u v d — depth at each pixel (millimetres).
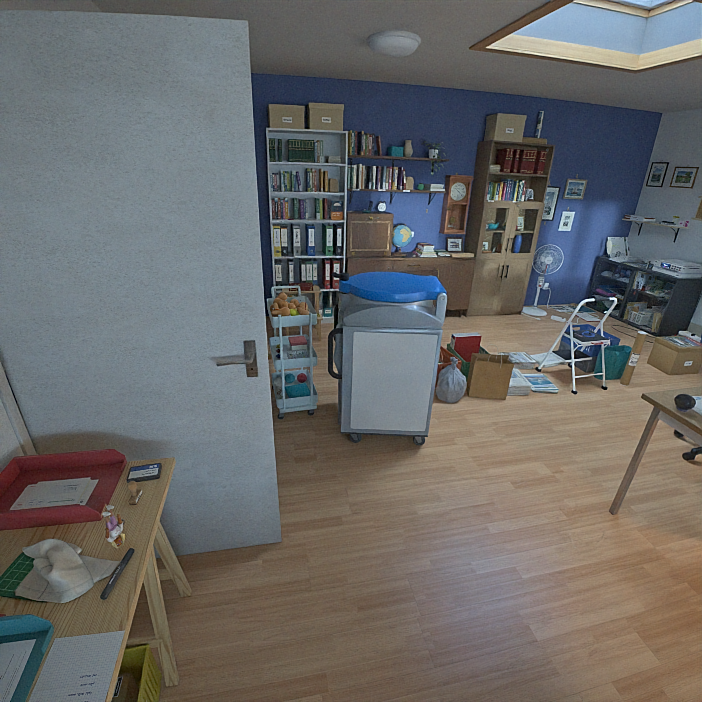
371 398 2380
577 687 1321
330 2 2095
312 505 2087
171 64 1018
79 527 1061
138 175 1113
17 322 1211
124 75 1006
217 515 1713
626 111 4558
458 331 4497
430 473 2337
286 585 1668
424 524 1989
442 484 2254
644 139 4754
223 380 1444
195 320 1328
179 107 1064
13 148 1020
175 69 1025
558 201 4882
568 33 2770
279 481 2244
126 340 1309
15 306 1190
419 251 4573
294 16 2302
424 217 4630
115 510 1122
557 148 4590
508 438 2668
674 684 1317
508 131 4107
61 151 1048
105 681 728
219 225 1217
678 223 4558
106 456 1282
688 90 3484
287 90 3806
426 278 2444
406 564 1776
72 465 1271
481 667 1386
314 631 1495
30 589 879
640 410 3026
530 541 1900
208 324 1344
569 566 1772
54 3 1648
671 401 1732
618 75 3210
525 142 4172
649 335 4560
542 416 2925
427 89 4049
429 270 4531
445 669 1380
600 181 4879
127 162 1094
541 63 3041
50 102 996
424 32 2508
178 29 988
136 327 1297
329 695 1299
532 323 4819
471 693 1309
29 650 761
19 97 976
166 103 1053
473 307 4902
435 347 2220
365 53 3007
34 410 1344
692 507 2100
